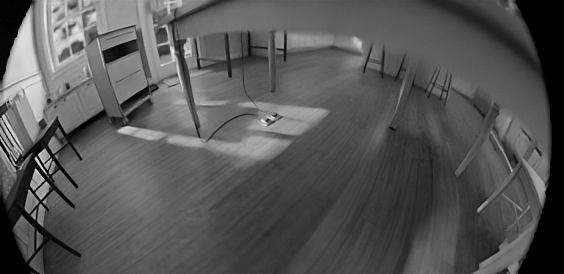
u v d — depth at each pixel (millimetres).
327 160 855
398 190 669
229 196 687
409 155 859
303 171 800
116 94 989
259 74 2036
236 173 791
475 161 736
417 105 1497
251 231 564
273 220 602
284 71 2144
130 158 842
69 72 887
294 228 574
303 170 805
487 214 370
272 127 1094
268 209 641
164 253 450
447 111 1474
